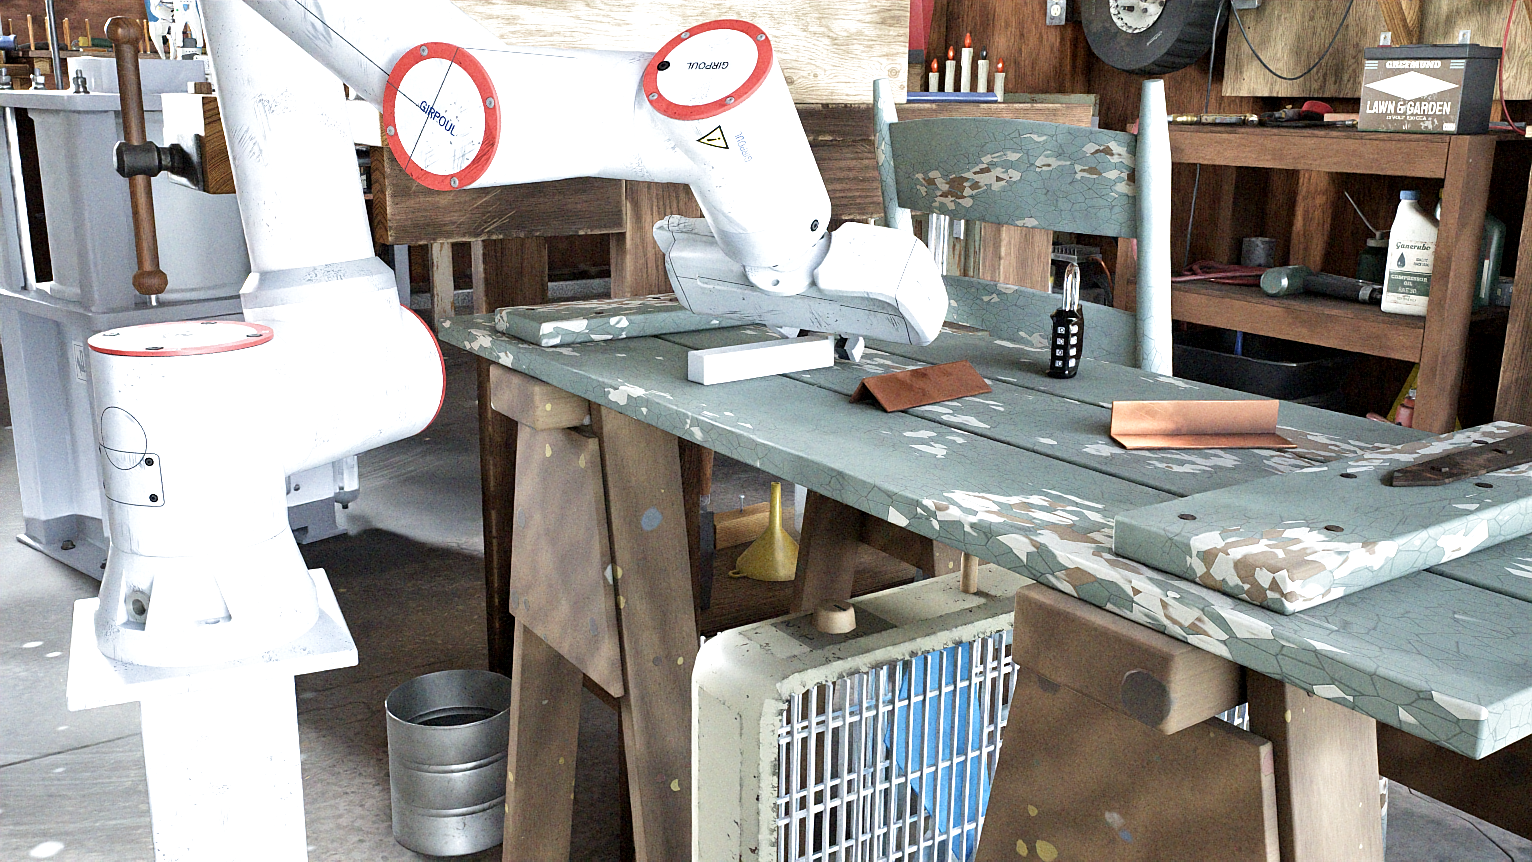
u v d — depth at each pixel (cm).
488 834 160.0
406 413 106.6
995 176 122.6
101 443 91.4
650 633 105.0
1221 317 289.5
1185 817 59.2
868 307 91.3
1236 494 62.2
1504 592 56.2
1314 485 63.7
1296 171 334.5
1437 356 251.6
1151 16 343.0
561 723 127.8
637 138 81.4
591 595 105.5
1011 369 98.9
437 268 479.8
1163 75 363.3
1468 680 47.4
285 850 99.5
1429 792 91.1
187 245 240.7
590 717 193.6
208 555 91.6
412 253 509.9
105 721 191.0
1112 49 345.6
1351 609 53.7
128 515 90.9
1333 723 57.4
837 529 137.9
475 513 283.6
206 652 91.5
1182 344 319.0
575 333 105.9
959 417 84.2
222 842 97.4
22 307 243.1
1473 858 161.3
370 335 102.5
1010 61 408.4
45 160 237.4
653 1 131.1
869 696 100.5
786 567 174.2
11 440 335.8
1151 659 55.2
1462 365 256.4
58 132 233.4
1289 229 338.1
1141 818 61.2
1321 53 314.1
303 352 97.7
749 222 84.1
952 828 101.7
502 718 158.6
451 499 292.9
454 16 76.8
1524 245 240.3
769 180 81.7
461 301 543.6
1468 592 55.7
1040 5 395.8
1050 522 64.0
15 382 254.5
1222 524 57.8
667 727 106.1
